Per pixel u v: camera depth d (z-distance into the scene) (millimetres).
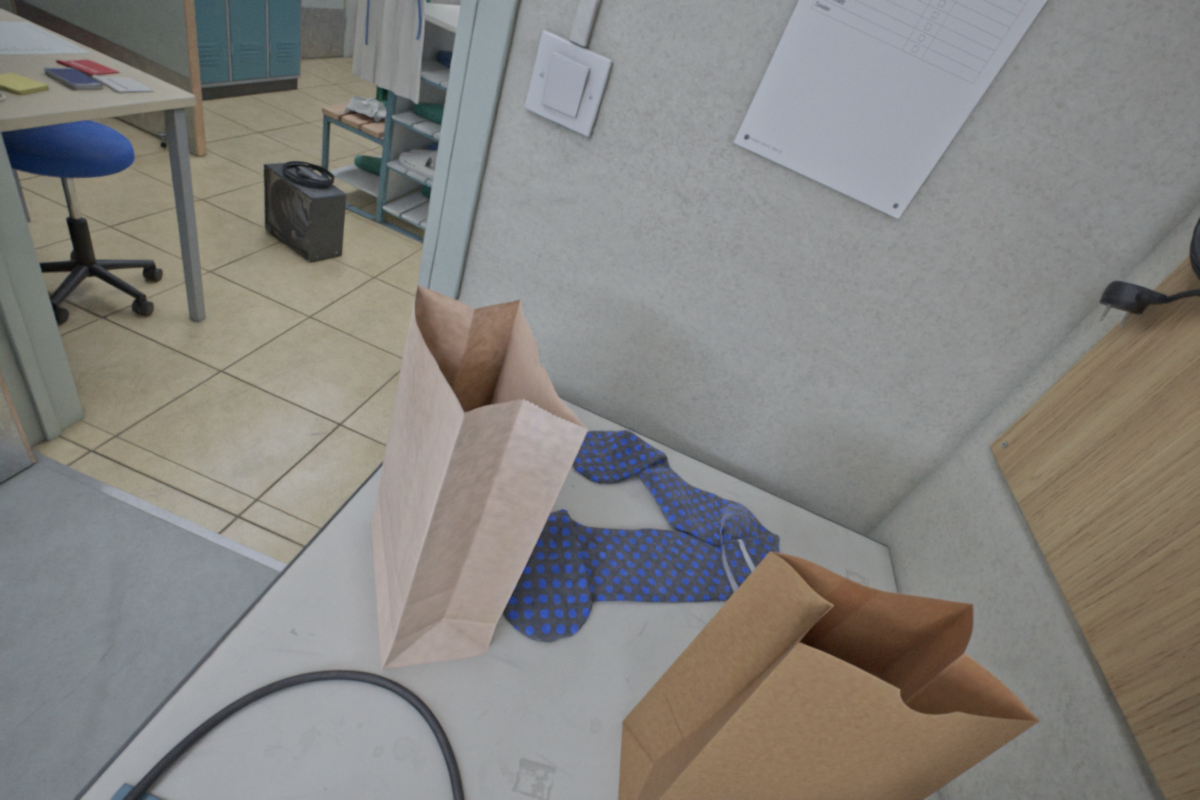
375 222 2842
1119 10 513
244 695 423
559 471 392
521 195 742
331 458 1695
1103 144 569
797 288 723
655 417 886
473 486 388
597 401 896
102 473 1422
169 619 1235
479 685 493
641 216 720
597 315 813
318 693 447
